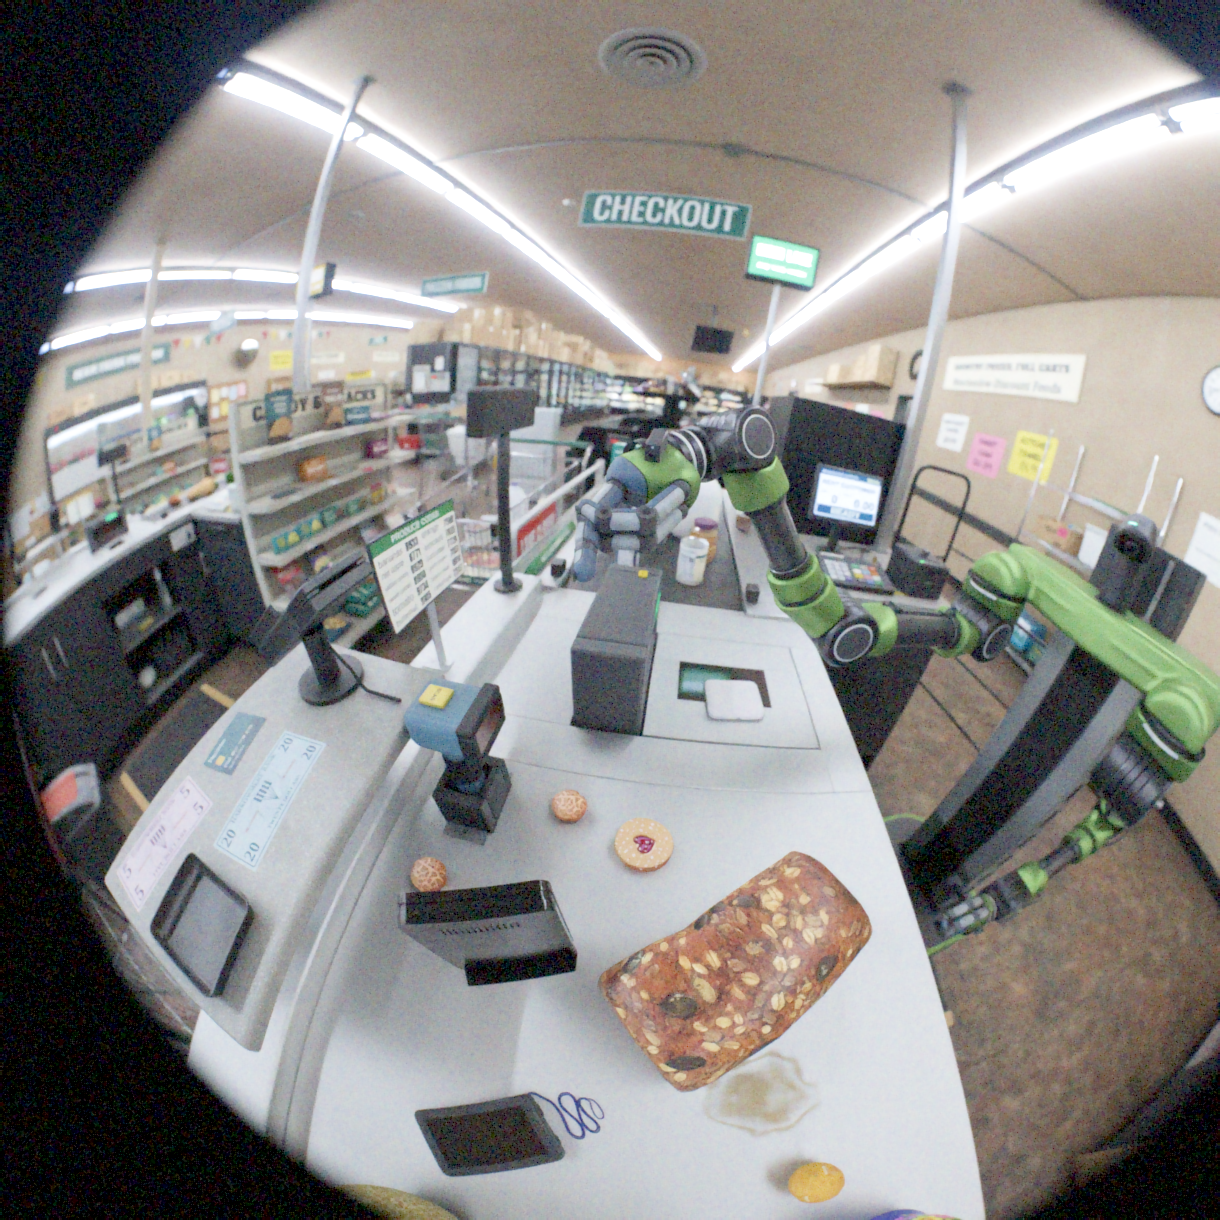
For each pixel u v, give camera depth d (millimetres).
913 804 1452
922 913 802
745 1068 199
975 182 1291
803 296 4881
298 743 251
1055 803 573
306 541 1247
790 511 1671
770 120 1286
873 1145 104
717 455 392
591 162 1856
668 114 1304
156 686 696
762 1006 194
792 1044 222
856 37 522
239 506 986
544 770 492
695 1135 130
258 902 113
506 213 2612
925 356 1302
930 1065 178
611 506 336
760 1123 143
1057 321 2310
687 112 1280
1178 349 1189
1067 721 592
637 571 754
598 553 1164
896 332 5457
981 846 730
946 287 1142
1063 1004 535
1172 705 295
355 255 2711
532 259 4139
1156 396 1483
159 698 695
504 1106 116
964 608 720
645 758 548
